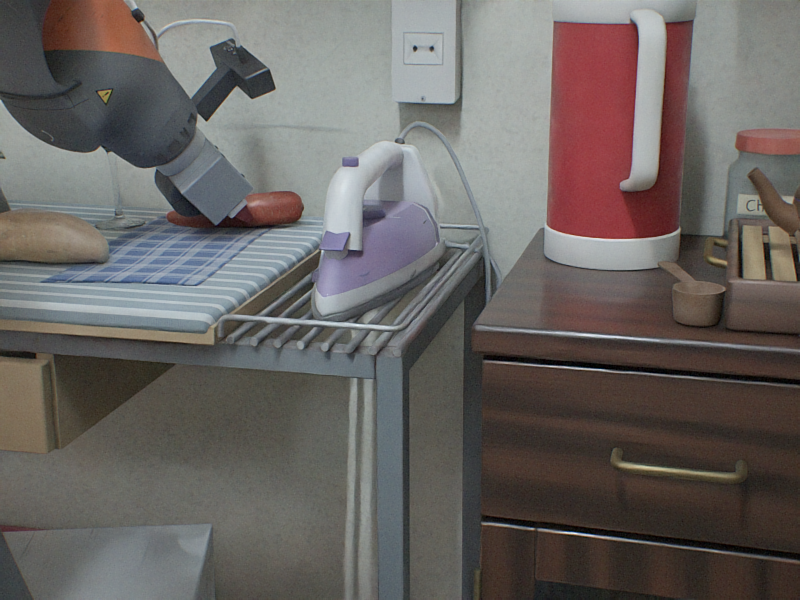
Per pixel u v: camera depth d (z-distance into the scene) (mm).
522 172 1477
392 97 1454
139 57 1281
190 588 989
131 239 1402
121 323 1150
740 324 1067
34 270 1279
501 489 1132
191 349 1158
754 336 1058
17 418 1203
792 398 1044
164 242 1391
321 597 1703
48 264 1303
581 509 1117
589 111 1239
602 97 1230
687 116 1414
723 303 1155
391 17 1467
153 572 1015
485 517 1155
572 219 1279
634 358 1064
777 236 1234
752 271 1104
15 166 1642
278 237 1423
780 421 1052
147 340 1167
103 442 1723
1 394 1200
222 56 1388
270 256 1335
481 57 1453
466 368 1518
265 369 1145
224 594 1740
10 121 1626
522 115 1459
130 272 1261
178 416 1683
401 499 1144
